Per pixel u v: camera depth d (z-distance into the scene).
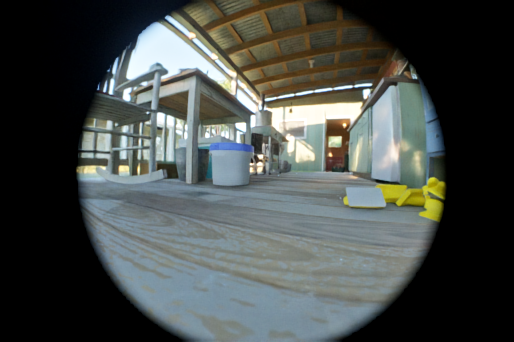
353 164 2.544
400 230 0.307
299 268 0.196
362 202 0.502
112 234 0.247
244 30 2.345
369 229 0.323
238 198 0.626
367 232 0.307
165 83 1.104
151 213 0.389
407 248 0.227
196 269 0.185
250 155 1.064
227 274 0.180
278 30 2.366
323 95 4.446
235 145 0.991
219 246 0.247
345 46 2.559
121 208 0.407
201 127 2.071
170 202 0.518
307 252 0.236
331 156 8.878
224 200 0.583
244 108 1.659
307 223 0.365
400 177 1.152
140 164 1.319
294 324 0.115
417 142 1.096
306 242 0.269
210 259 0.209
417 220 0.362
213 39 2.280
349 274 0.179
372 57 2.912
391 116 1.187
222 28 2.263
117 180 0.946
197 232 0.296
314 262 0.209
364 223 0.362
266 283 0.171
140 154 1.449
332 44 2.652
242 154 1.031
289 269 0.194
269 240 0.275
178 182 1.109
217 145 0.999
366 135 1.815
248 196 0.673
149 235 0.265
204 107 1.640
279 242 0.268
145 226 0.303
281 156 6.607
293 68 3.452
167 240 0.254
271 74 3.689
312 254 0.230
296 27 2.292
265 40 2.433
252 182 1.266
